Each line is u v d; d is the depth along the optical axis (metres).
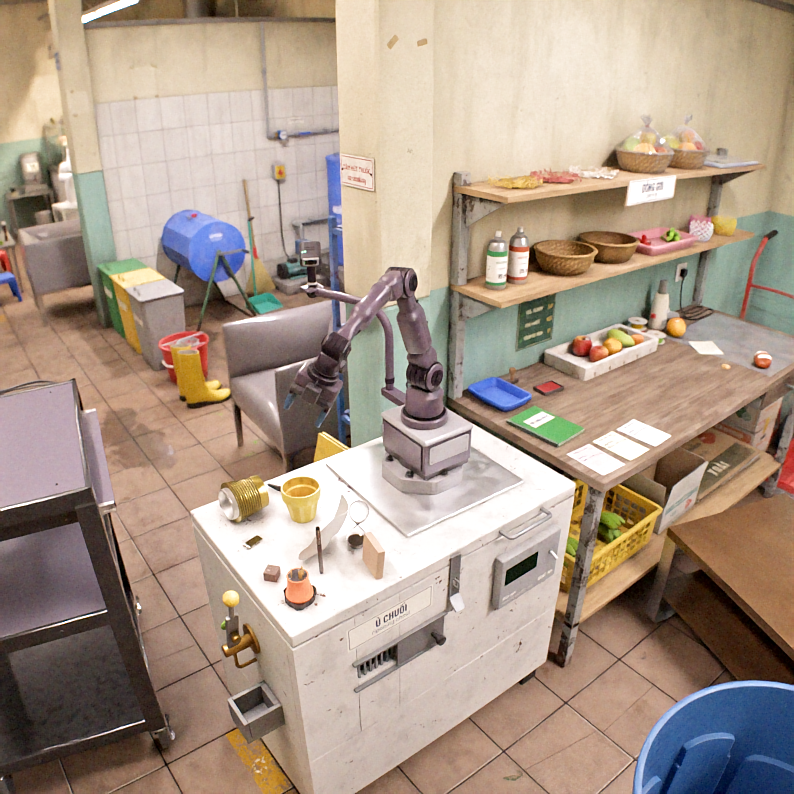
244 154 5.530
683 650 2.377
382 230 1.886
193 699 2.207
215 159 5.392
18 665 2.062
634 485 2.656
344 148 1.895
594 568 2.345
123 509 3.168
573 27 2.095
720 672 2.275
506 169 2.157
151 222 5.268
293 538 1.690
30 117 7.909
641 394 2.398
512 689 2.253
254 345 3.396
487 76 1.961
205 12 7.739
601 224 2.579
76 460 1.624
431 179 1.922
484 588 1.808
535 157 2.217
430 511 1.772
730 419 3.431
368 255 1.958
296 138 5.764
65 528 1.980
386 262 1.939
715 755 1.406
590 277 2.258
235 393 3.435
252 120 5.452
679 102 2.607
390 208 1.873
